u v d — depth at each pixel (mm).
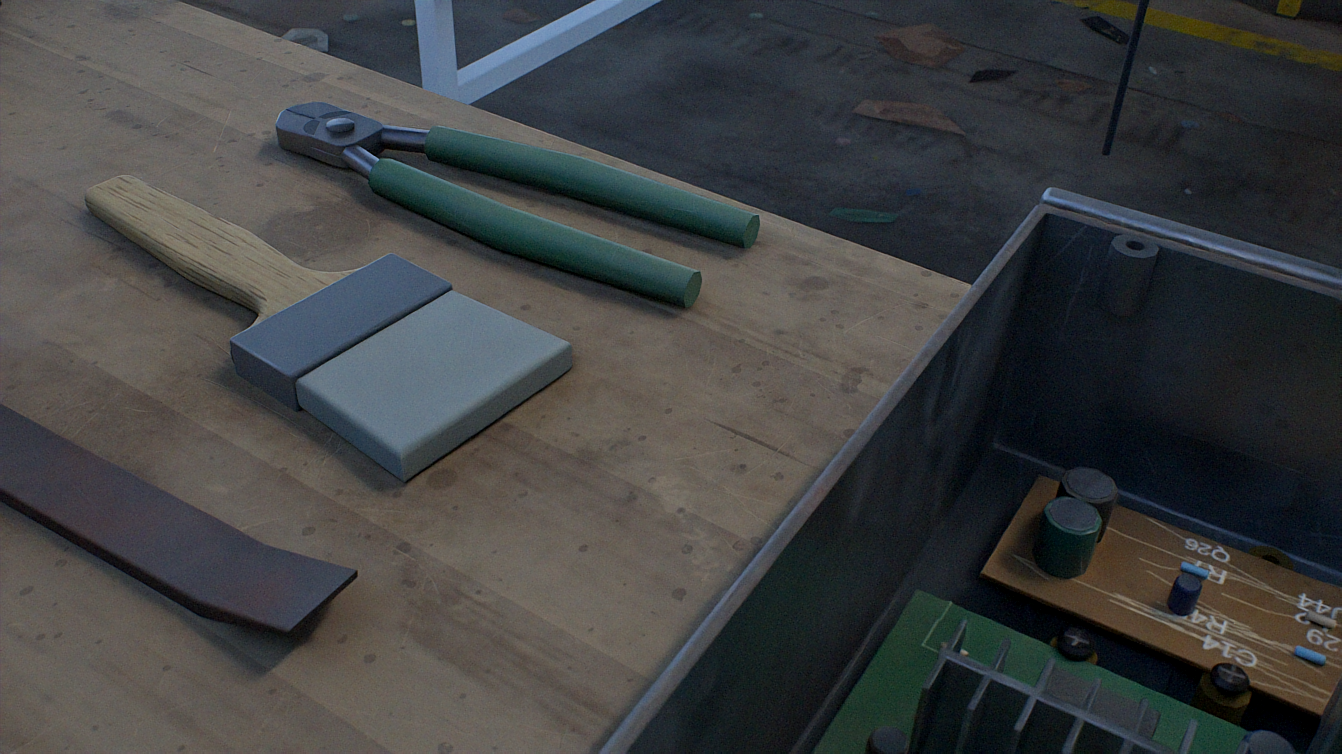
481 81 1760
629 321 399
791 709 261
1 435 341
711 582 314
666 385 375
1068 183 2006
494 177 468
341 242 431
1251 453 314
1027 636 283
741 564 319
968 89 2261
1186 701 286
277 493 335
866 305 409
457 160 463
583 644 298
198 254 403
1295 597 294
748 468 347
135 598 306
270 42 555
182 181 460
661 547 323
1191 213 1943
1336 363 291
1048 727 221
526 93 2207
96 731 276
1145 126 2166
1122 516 313
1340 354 290
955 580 313
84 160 470
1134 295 300
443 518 330
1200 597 293
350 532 325
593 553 321
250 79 526
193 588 301
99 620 300
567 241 411
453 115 505
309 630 300
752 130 2120
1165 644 282
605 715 283
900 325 401
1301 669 277
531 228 416
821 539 238
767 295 412
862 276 422
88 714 280
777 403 369
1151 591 294
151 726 278
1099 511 298
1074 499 296
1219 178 2030
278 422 358
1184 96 2260
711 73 2287
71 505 321
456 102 514
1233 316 298
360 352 364
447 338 370
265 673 289
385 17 2446
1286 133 2158
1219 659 279
